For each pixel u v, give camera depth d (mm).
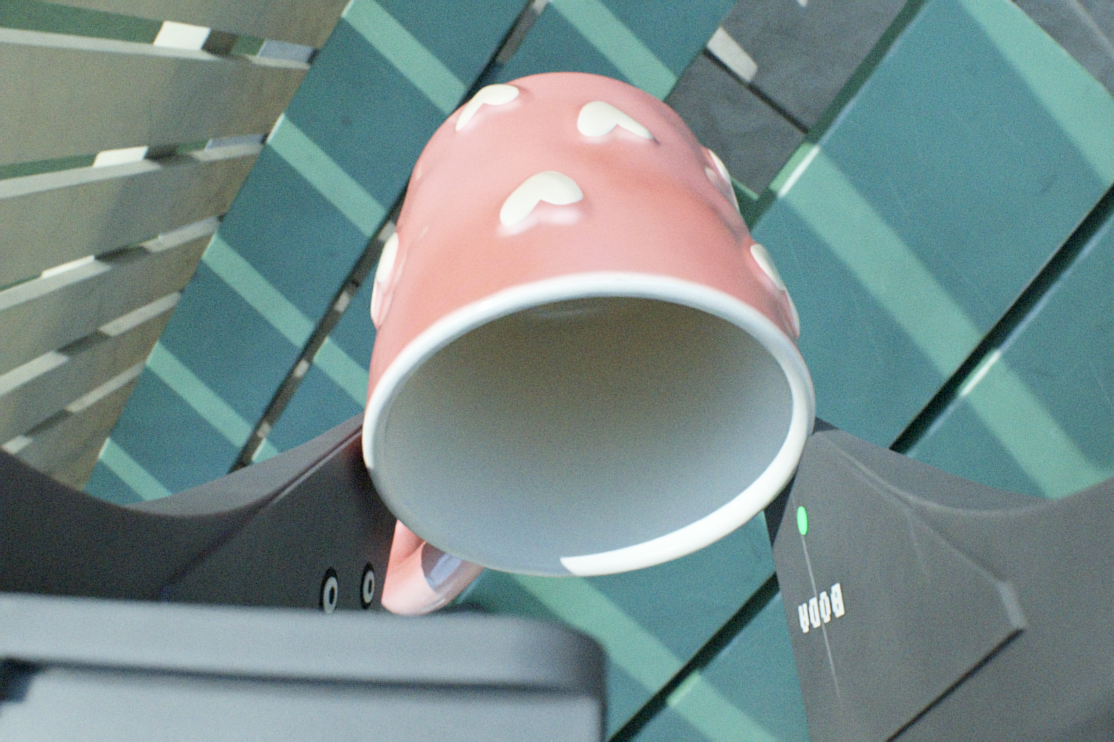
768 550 446
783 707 477
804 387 114
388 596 173
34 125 538
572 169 117
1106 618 54
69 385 901
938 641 79
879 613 95
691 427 156
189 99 743
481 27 646
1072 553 58
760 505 134
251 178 696
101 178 685
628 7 634
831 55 1026
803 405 117
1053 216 381
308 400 755
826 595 115
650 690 480
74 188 645
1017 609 66
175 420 772
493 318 103
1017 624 65
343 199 696
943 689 78
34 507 54
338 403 753
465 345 172
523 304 101
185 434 776
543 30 644
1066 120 367
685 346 167
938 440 420
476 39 650
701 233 113
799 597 129
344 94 670
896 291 398
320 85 669
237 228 711
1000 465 421
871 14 1006
